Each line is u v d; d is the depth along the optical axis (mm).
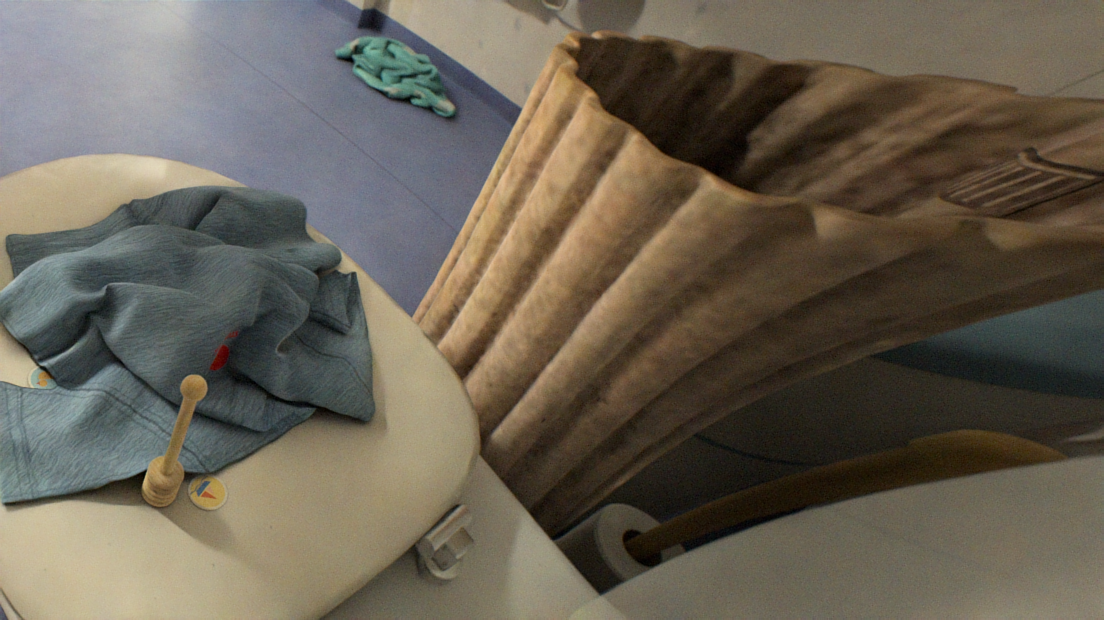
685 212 312
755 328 332
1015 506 197
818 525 238
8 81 1525
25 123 1416
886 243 275
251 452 417
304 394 428
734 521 499
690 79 433
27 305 473
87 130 1402
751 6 1012
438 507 392
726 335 330
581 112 357
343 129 1437
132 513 395
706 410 394
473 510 433
